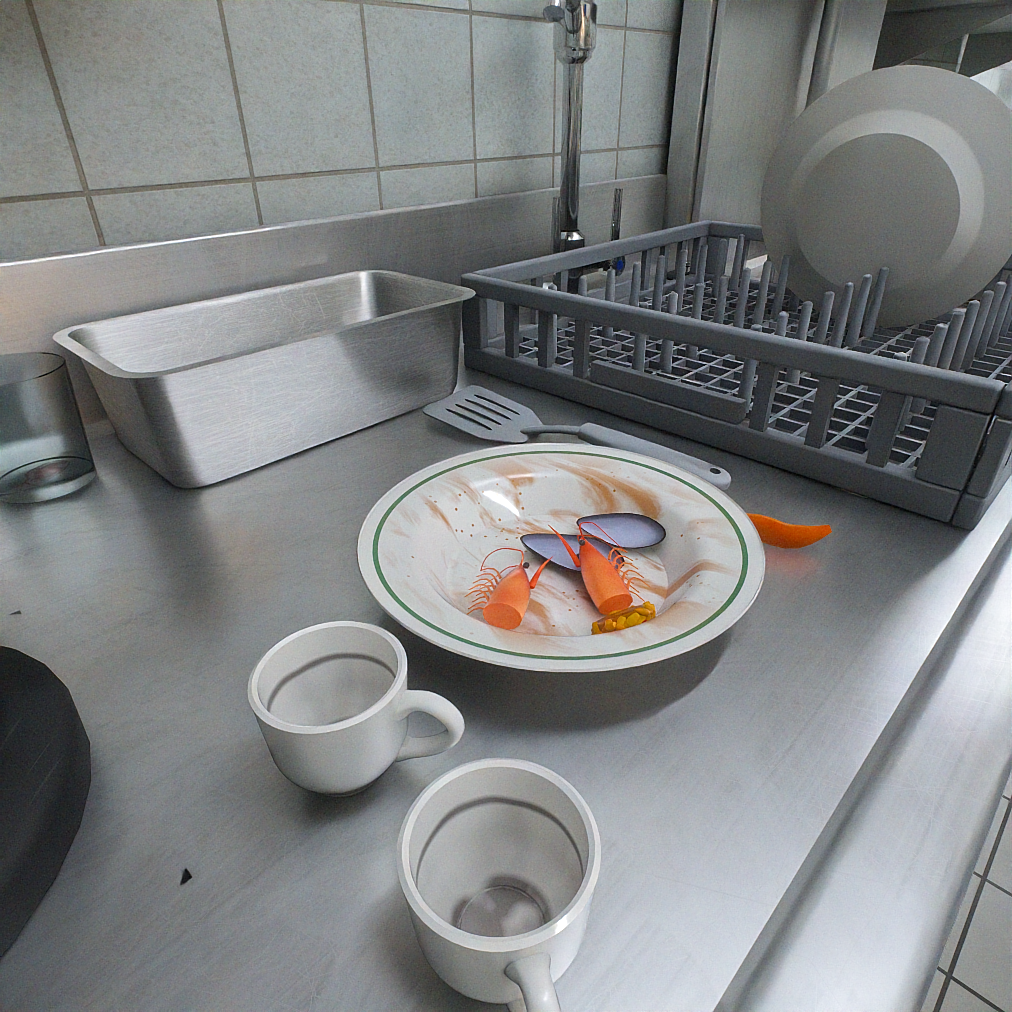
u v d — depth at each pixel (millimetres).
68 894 249
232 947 232
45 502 499
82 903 246
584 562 385
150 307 604
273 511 484
